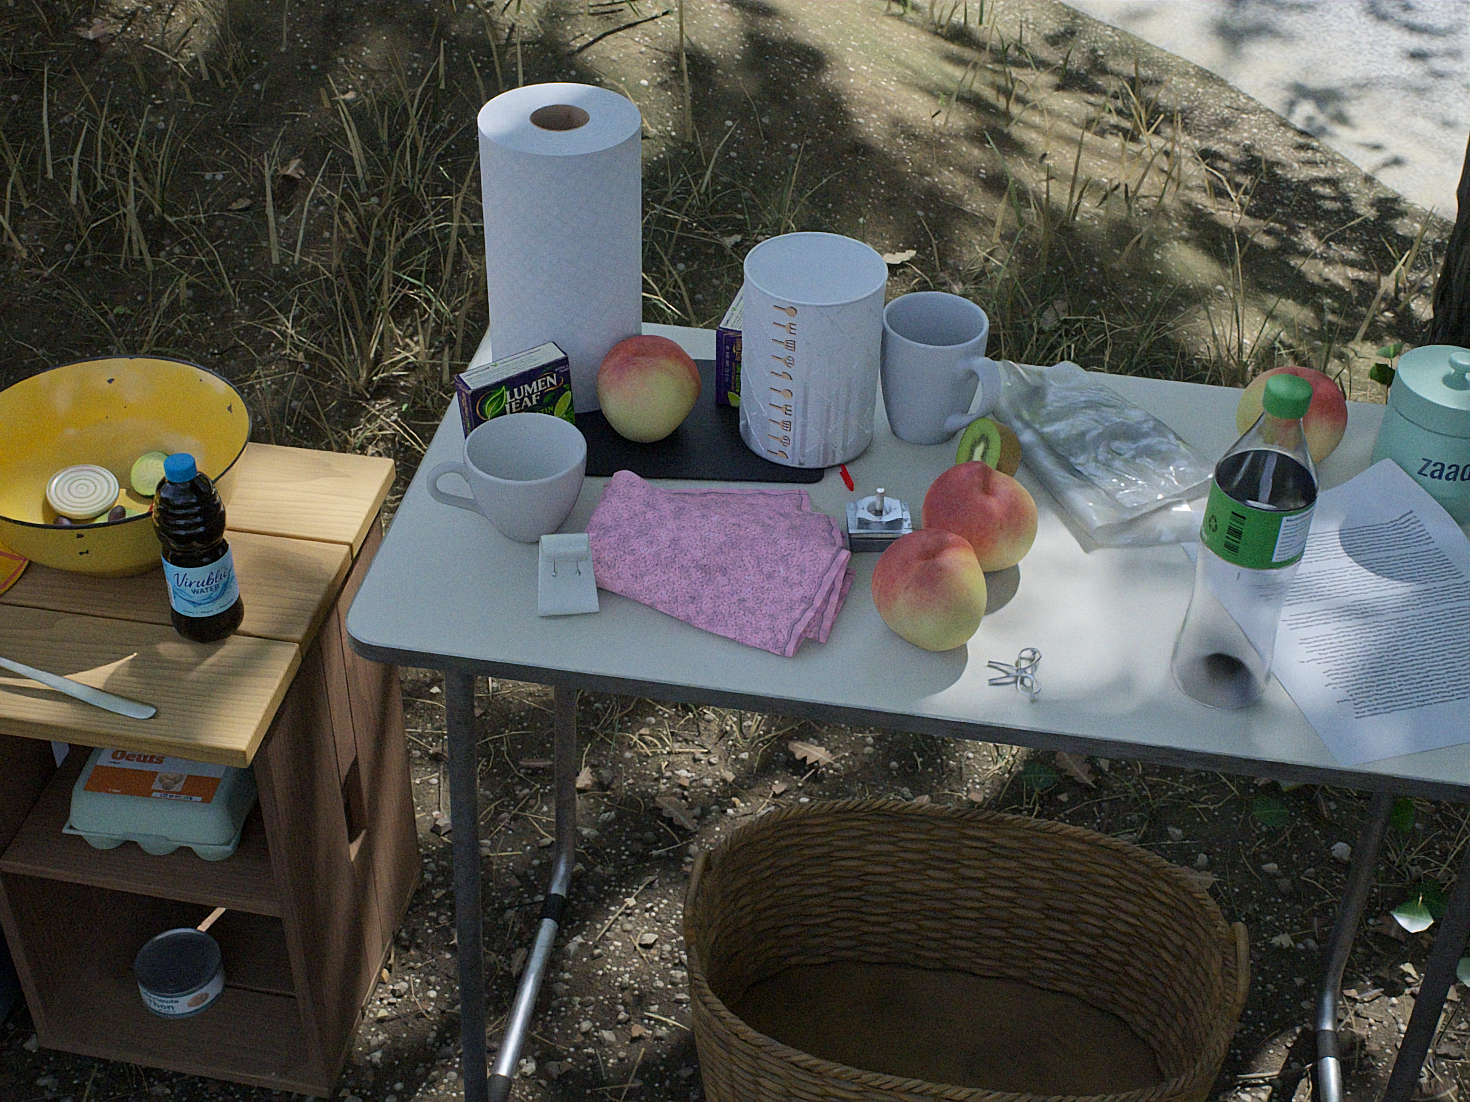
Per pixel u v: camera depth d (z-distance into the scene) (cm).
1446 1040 193.8
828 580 135.9
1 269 247.2
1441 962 147.7
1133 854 182.8
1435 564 143.7
